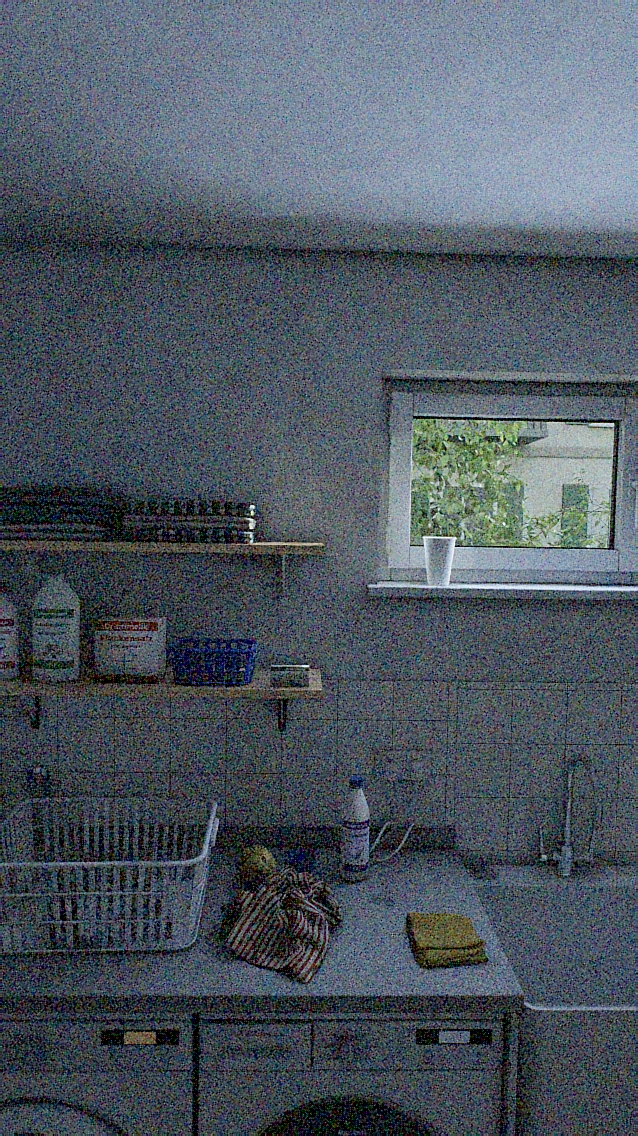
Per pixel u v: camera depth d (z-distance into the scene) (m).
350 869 1.775
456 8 0.993
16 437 1.888
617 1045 1.408
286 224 1.719
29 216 1.699
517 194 1.544
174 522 1.683
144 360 1.884
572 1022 1.399
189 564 1.921
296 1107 1.415
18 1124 1.359
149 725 1.941
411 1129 1.391
